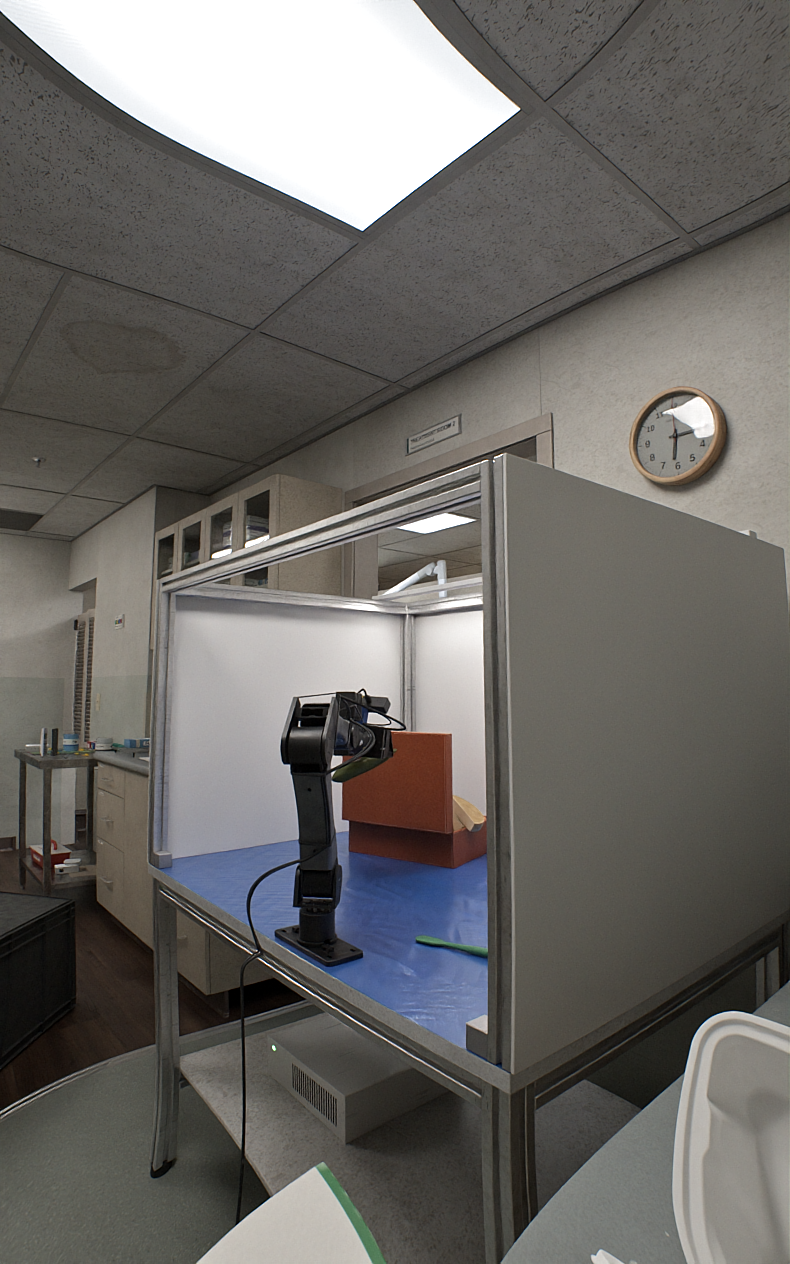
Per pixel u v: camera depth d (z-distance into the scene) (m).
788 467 1.539
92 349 2.273
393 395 2.692
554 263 1.828
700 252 1.733
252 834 1.927
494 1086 0.789
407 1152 1.345
